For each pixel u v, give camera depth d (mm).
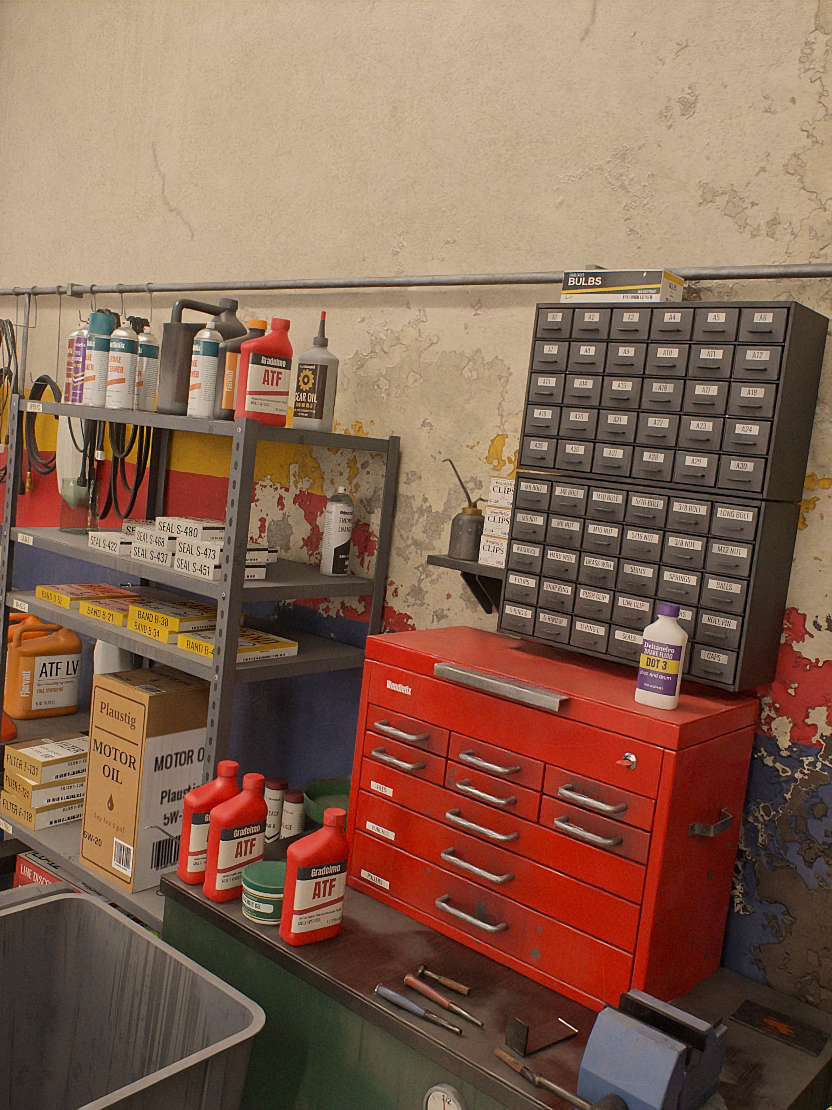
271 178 2629
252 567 2164
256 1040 1781
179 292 2885
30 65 3405
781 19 1767
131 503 2928
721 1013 1670
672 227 1903
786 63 1762
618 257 1978
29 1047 1852
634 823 1582
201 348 2161
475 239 2203
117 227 3082
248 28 2682
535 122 2100
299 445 2569
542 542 1908
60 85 3284
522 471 2128
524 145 2118
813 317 1663
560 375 1876
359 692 2440
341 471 2473
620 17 1970
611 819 1612
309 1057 1694
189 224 2853
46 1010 1871
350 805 1982
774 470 1637
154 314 2964
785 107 1764
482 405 2194
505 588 1967
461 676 1763
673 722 1538
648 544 1763
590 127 2016
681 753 1549
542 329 1901
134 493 2920
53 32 3309
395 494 2360
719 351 1676
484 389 2190
